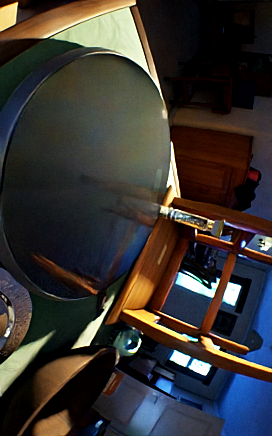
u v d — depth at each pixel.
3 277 0.135
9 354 0.147
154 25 1.217
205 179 1.750
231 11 1.781
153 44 1.308
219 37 2.265
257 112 1.609
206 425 1.289
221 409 2.269
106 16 0.142
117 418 1.501
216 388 2.963
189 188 2.000
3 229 0.111
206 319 0.499
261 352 2.313
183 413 1.463
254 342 2.108
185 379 3.310
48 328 0.208
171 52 1.624
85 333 0.298
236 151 1.510
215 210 0.408
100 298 0.300
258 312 3.433
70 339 0.260
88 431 0.930
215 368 3.245
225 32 2.162
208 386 3.051
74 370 0.163
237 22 1.890
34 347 0.190
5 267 0.128
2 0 0.269
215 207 0.411
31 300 0.176
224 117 1.692
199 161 1.577
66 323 0.241
